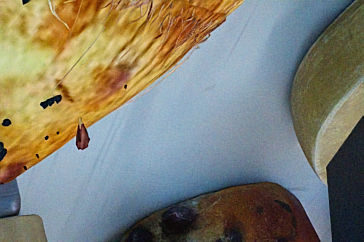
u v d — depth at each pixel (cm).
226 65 33.1
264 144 39.0
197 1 15.3
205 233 39.2
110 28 14.9
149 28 15.1
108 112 17.0
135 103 33.5
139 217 41.4
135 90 16.5
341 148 11.6
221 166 39.6
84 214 39.6
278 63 34.0
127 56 15.4
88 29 14.7
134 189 39.0
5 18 14.5
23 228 28.8
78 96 15.7
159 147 36.7
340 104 31.9
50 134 16.4
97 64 15.3
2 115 15.6
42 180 36.2
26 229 28.9
